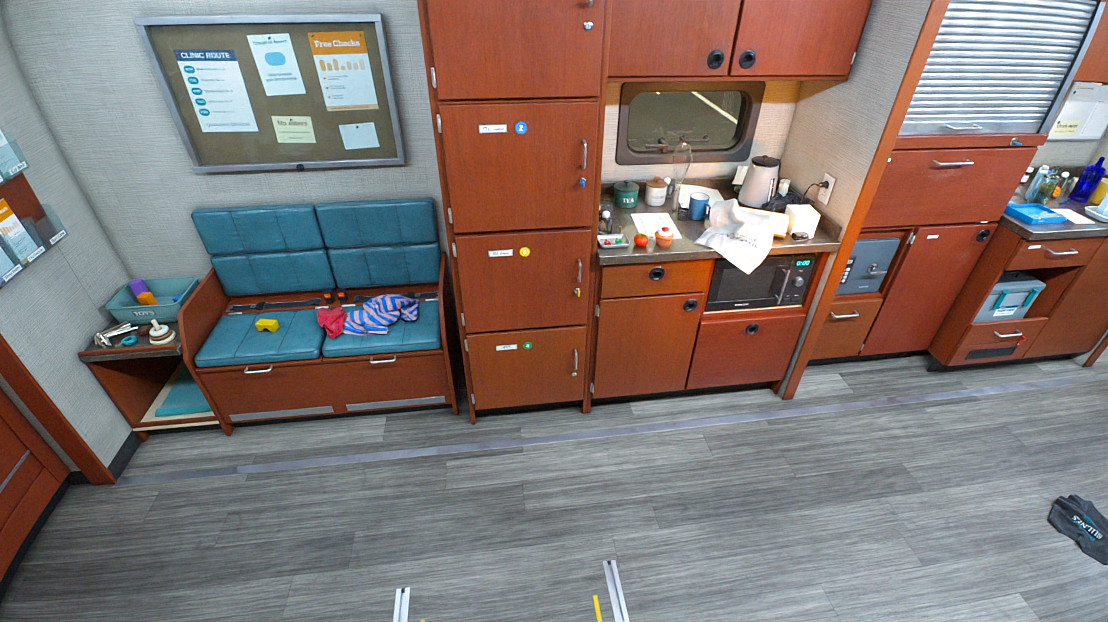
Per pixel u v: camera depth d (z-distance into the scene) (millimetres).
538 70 1545
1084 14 1836
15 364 1731
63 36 1757
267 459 2263
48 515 2003
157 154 2040
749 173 2225
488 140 1648
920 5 1613
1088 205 2453
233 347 2158
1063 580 1876
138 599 1768
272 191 2199
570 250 1938
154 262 2306
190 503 2078
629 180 2277
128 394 2238
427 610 1769
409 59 1978
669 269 2058
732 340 2347
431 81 1537
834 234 2091
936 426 2491
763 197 2231
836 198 2091
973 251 2417
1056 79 1981
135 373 2292
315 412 2368
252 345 2162
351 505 2090
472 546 1961
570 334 2183
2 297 1687
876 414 2549
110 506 2056
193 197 2162
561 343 2205
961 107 2002
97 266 2136
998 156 2120
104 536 1951
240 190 2175
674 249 2003
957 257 2425
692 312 2211
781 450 2359
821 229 2170
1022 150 2120
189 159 2070
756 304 2284
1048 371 2830
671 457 2319
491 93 1564
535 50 1511
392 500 2114
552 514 2078
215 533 1976
